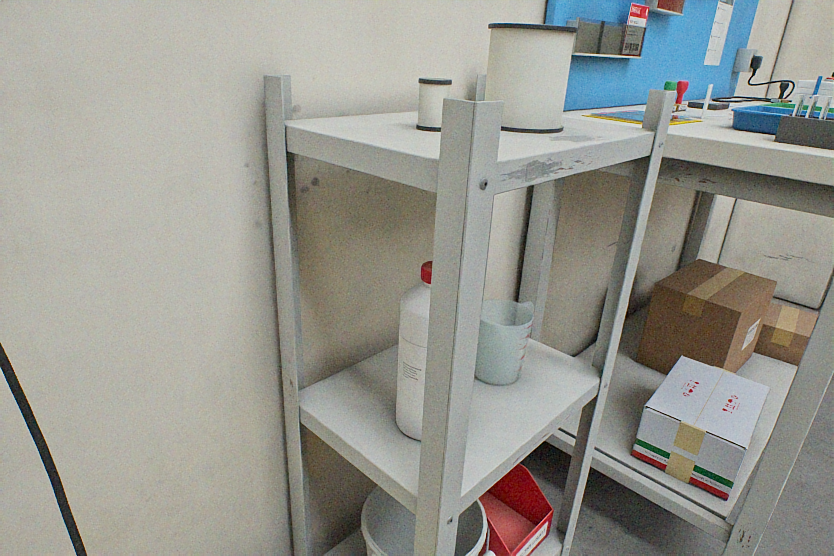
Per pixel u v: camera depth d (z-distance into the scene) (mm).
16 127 460
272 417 788
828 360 805
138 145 537
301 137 576
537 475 1358
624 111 1078
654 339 1485
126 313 582
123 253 560
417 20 750
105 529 645
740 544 977
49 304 523
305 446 826
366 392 779
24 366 524
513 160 469
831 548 1186
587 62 1072
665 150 864
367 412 737
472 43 846
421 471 577
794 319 1620
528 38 582
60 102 477
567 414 778
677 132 857
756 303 1390
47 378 543
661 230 1823
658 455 1131
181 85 549
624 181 1459
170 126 554
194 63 551
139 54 512
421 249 916
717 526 1010
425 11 755
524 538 995
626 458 1169
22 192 478
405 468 643
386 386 795
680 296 1401
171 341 631
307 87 657
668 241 1920
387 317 907
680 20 1337
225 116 593
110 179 528
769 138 851
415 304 624
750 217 2442
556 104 620
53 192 496
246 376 729
